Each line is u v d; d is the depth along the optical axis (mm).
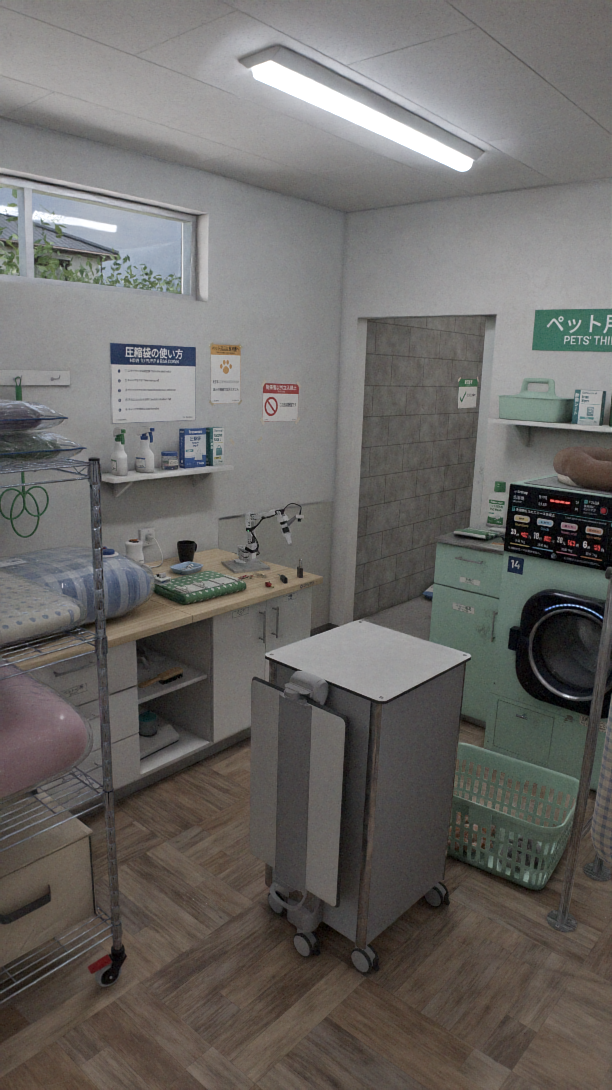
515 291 3593
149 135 2856
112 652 2607
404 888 2126
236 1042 1796
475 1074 1718
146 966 2030
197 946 2113
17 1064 1700
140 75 2246
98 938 2126
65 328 2998
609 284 3288
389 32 1908
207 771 3073
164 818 2735
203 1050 1769
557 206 3382
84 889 1914
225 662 3066
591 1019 1878
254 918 2236
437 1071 1727
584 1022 1869
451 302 3836
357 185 3568
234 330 3708
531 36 1885
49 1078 1669
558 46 1935
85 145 2904
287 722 1905
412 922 2236
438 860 2261
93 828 2655
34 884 1790
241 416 3856
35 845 1831
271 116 2610
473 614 3403
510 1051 1783
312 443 4334
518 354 3638
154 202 3237
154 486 3503
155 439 3457
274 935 2168
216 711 3078
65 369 3034
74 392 3086
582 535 2824
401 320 4793
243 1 1760
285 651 2116
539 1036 1827
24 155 2723
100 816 2730
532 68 2092
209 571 3260
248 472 3971
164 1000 1916
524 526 2981
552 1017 1886
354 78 2235
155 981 1979
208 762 3145
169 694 3255
